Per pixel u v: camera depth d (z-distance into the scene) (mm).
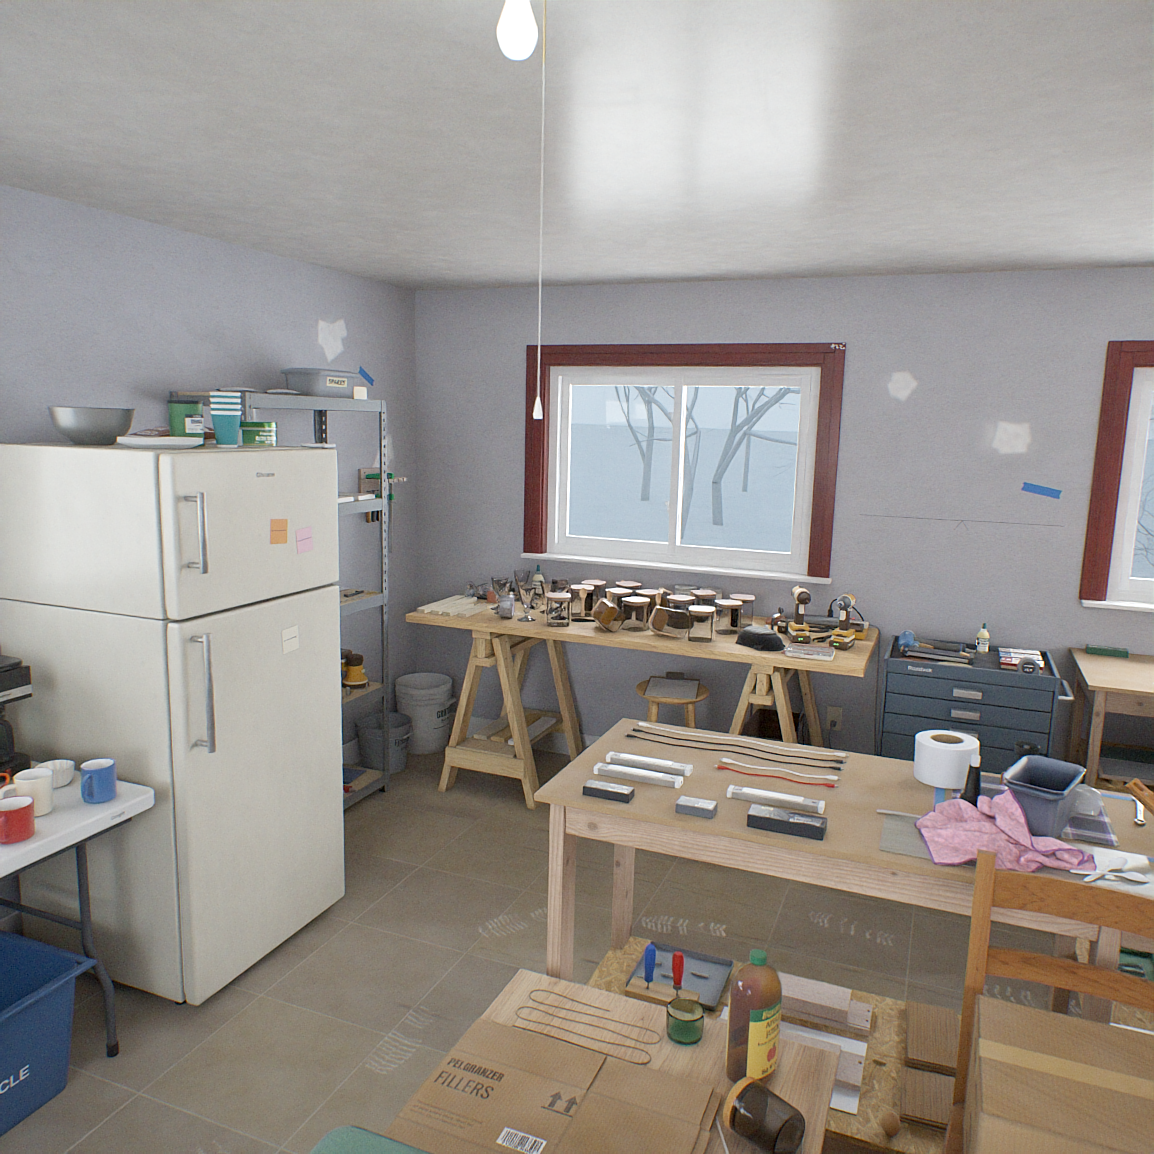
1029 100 1861
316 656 3064
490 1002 2815
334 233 3407
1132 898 1720
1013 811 2036
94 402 3138
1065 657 3962
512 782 4527
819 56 1668
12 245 2824
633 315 4461
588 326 4555
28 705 2780
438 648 5151
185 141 2295
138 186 2769
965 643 3787
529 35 1307
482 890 3483
